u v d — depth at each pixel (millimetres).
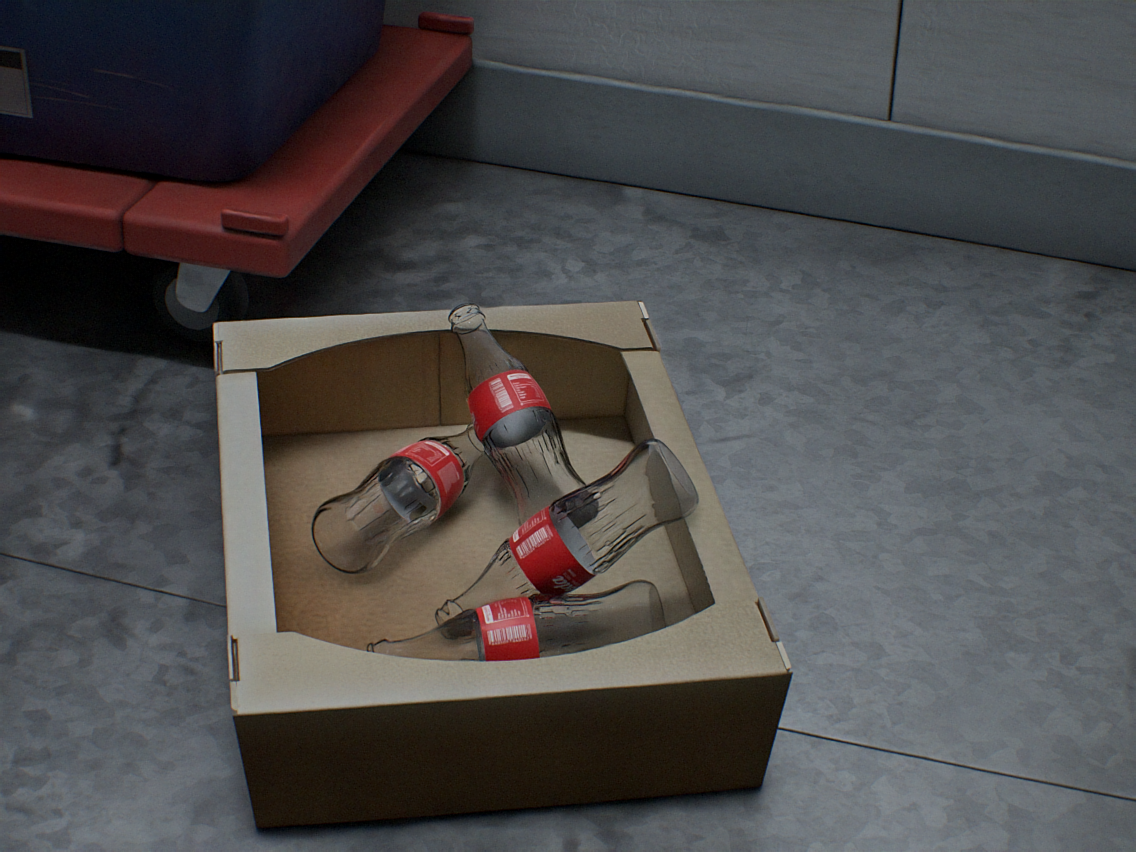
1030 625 1323
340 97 1688
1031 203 1759
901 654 1294
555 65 1844
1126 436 1525
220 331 1435
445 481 1375
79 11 1472
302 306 1657
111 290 1672
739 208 1835
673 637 1155
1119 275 1751
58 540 1371
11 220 1525
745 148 1816
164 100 1497
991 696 1260
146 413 1512
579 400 1512
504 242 1764
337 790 1132
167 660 1267
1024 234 1775
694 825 1156
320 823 1147
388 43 1794
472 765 1136
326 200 1536
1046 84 1715
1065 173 1736
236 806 1156
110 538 1376
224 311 1575
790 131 1795
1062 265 1763
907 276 1734
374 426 1495
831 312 1675
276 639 1142
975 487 1460
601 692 1118
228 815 1150
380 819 1152
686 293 1695
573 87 1837
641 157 1850
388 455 1468
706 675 1127
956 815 1166
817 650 1296
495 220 1799
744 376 1583
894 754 1212
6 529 1380
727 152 1823
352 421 1491
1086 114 1717
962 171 1764
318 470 1449
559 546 1246
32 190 1527
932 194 1783
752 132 1806
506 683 1116
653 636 1156
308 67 1597
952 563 1380
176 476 1442
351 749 1115
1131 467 1489
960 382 1586
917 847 1143
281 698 1099
